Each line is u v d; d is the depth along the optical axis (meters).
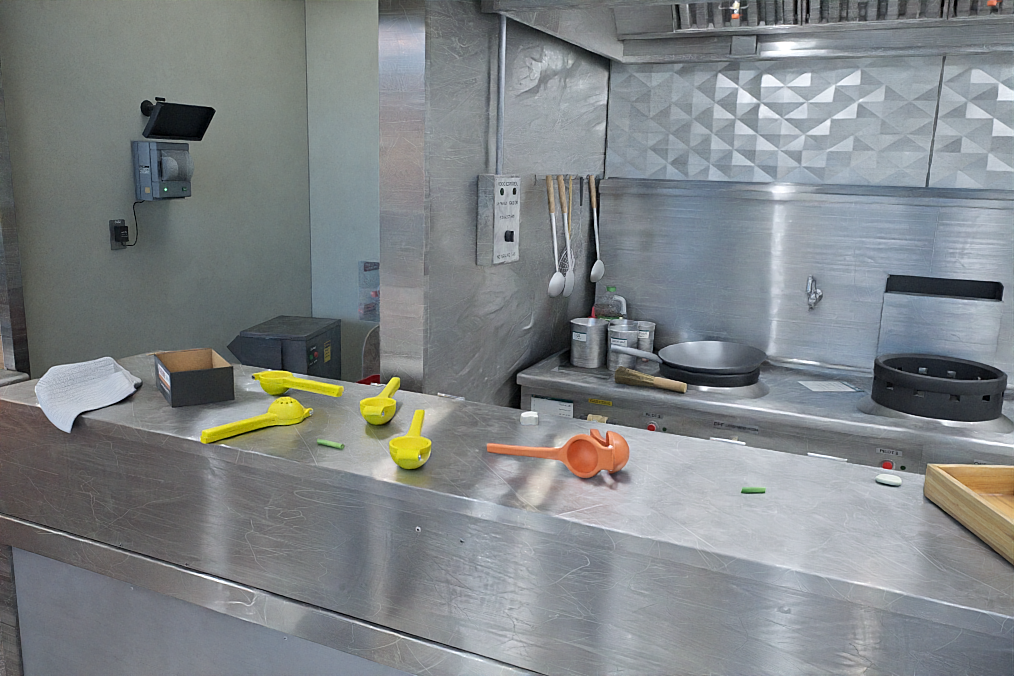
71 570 1.590
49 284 2.980
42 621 1.657
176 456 1.399
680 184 3.581
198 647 1.475
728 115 3.581
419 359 2.491
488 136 2.719
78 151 3.028
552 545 1.120
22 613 1.680
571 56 3.314
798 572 0.983
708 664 1.054
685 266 3.647
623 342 3.335
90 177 3.084
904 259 3.276
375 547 1.251
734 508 1.154
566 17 2.957
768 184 3.532
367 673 1.316
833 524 1.112
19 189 2.841
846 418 2.648
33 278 2.922
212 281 3.699
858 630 0.966
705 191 3.525
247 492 1.344
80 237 3.073
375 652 1.281
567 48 3.266
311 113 4.151
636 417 2.968
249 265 3.903
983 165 3.215
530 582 1.145
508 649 1.180
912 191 3.212
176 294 3.519
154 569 1.465
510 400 3.131
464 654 1.211
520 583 1.152
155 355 1.654
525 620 1.159
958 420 2.700
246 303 3.913
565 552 1.114
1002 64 3.132
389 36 2.345
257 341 3.528
